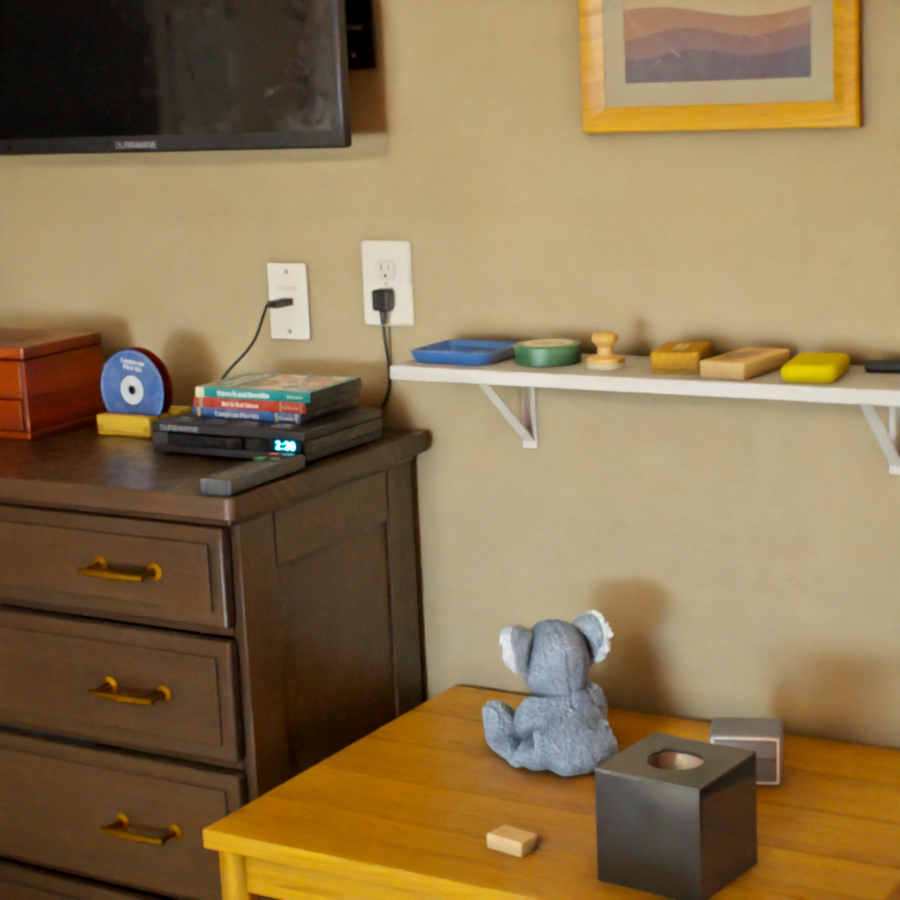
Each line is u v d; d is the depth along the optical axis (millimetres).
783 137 2408
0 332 2969
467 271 2682
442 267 2702
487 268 2665
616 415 2605
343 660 2661
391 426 2799
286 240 2831
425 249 2711
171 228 2938
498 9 2578
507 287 2654
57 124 2836
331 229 2786
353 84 2719
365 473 2653
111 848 2620
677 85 2453
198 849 2536
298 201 2807
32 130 2863
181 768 2529
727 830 2075
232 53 2649
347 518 2636
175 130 2725
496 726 2508
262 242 2854
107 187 2987
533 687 2445
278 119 2630
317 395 2601
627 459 2610
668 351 2413
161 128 2737
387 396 2783
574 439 2646
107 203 2994
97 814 2621
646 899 2061
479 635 2790
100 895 2654
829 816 2263
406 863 2184
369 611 2710
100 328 3051
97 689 2534
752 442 2510
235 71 2652
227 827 2312
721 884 2074
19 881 2734
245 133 2664
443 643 2826
